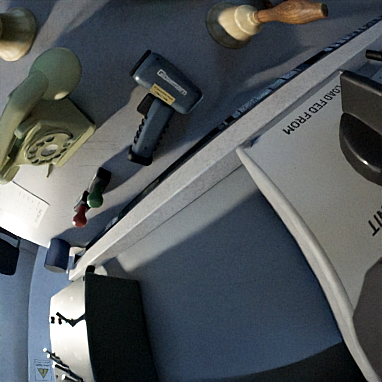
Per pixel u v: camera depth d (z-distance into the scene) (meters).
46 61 0.073
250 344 0.092
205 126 0.263
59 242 0.367
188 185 0.199
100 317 0.132
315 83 0.127
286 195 0.071
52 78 0.087
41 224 0.319
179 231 0.216
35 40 0.082
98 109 0.196
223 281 0.144
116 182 0.299
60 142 0.165
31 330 0.532
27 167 0.209
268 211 0.149
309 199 0.062
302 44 0.161
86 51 0.131
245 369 0.076
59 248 0.355
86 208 0.286
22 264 0.926
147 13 0.116
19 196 0.239
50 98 0.103
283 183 0.075
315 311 0.075
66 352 0.114
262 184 0.091
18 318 0.548
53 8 0.061
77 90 0.165
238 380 0.071
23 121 0.094
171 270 0.192
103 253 0.274
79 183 0.275
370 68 0.085
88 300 0.137
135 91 0.194
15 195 0.233
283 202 0.072
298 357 0.058
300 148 0.075
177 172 0.222
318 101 0.075
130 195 0.333
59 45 0.107
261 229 0.145
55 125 0.138
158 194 0.228
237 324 0.111
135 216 0.243
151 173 0.306
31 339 0.471
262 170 0.087
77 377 0.075
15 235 0.789
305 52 0.173
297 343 0.068
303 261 0.105
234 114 1.134
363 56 0.082
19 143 0.132
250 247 0.144
